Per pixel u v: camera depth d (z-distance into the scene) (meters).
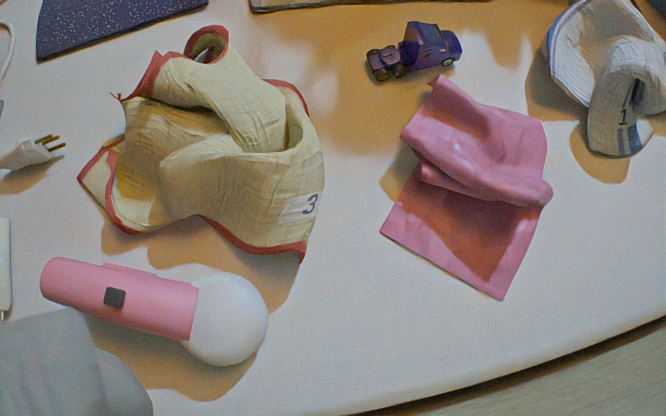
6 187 0.317
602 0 0.295
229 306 0.244
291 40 0.351
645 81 0.264
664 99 0.263
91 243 0.300
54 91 0.345
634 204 0.302
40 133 0.332
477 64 0.342
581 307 0.279
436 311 0.282
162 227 0.303
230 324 0.241
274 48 0.349
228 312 0.243
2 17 0.382
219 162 0.251
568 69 0.316
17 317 0.282
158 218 0.291
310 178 0.261
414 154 0.317
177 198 0.260
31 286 0.290
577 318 0.277
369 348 0.276
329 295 0.287
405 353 0.274
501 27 0.355
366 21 0.356
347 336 0.279
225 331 0.239
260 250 0.272
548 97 0.332
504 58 0.344
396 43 0.349
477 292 0.285
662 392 0.170
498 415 0.231
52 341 0.082
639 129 0.313
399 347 0.276
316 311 0.284
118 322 0.230
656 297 0.278
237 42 0.352
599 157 0.315
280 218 0.260
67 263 0.239
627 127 0.307
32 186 0.316
